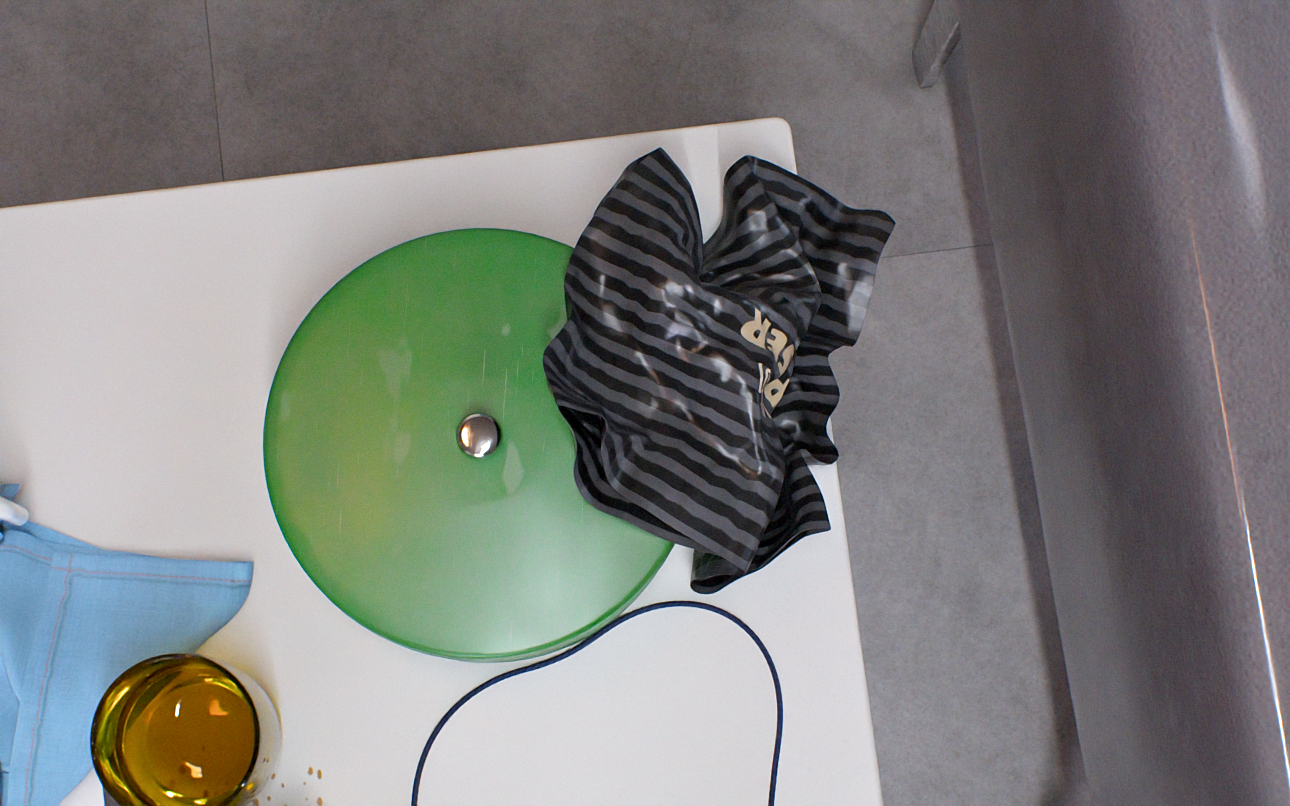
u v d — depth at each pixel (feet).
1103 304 4.282
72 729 3.635
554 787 3.706
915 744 6.129
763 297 3.602
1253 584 3.813
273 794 3.702
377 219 3.833
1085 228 4.338
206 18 6.393
